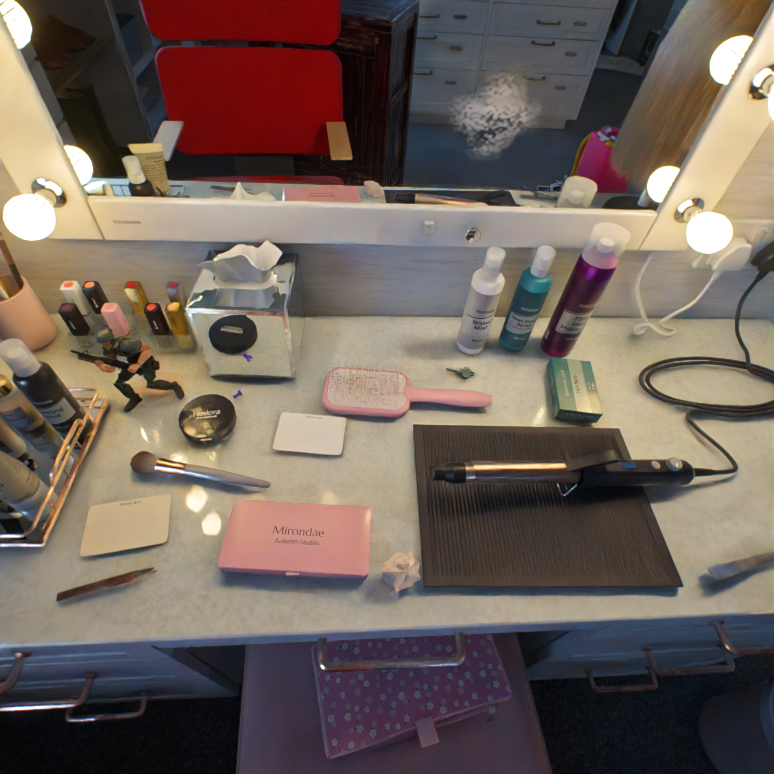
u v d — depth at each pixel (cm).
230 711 102.8
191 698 95.3
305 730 65.8
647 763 101.1
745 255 68.5
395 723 55.9
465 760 64.1
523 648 86.9
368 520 52.3
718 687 111.1
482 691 58.5
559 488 57.3
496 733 66.2
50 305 73.2
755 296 79.4
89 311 66.8
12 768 94.8
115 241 65.0
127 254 66.7
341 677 58.5
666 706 108.1
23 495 49.3
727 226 56.5
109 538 50.9
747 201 65.1
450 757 64.1
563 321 67.4
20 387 50.0
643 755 102.0
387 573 47.8
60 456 51.1
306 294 74.1
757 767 89.4
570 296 64.5
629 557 52.6
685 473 56.9
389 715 56.4
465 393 65.2
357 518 52.3
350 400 63.0
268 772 62.2
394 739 55.4
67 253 66.1
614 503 56.8
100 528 51.6
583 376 67.5
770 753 85.5
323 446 60.0
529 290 63.7
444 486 57.0
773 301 80.5
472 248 68.9
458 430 62.3
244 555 49.0
